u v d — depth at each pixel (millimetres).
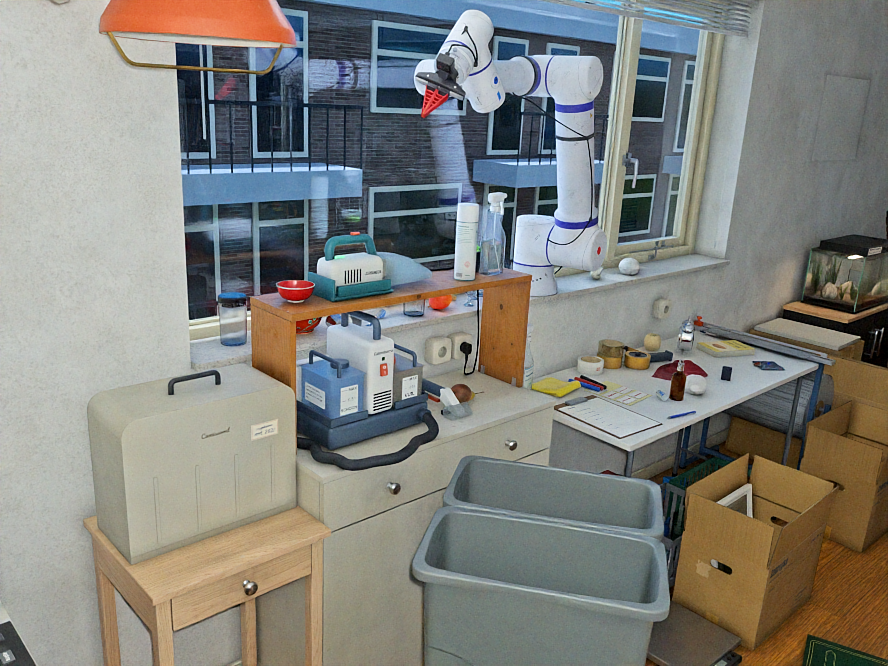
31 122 1691
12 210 1709
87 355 1898
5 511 1859
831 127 4384
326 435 2091
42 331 1814
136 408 1773
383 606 2249
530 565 1796
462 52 2018
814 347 4013
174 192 1942
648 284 3512
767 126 3887
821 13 3973
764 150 3928
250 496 1973
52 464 1906
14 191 1702
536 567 1794
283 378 2035
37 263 1770
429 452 2218
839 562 3290
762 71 3721
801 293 4675
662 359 3328
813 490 2963
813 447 3449
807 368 3348
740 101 3735
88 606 2064
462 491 2010
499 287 2645
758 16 3608
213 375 1999
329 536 1986
